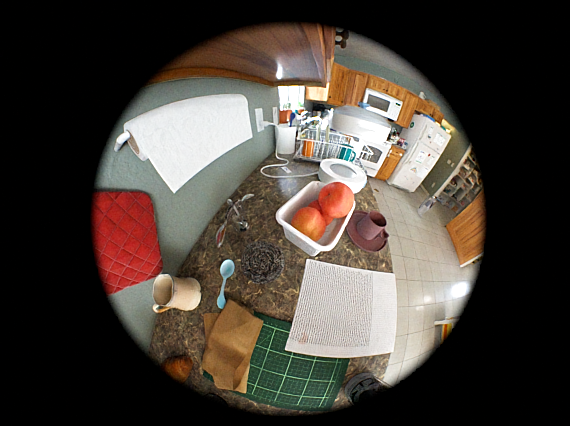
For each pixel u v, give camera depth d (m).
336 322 0.181
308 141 0.522
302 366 0.125
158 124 0.070
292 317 0.194
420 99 0.709
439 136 0.797
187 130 0.115
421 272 0.932
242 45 0.065
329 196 0.219
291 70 0.218
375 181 2.169
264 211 0.370
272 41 0.066
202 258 0.264
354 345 0.143
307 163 0.590
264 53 0.106
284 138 0.587
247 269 0.204
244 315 0.173
